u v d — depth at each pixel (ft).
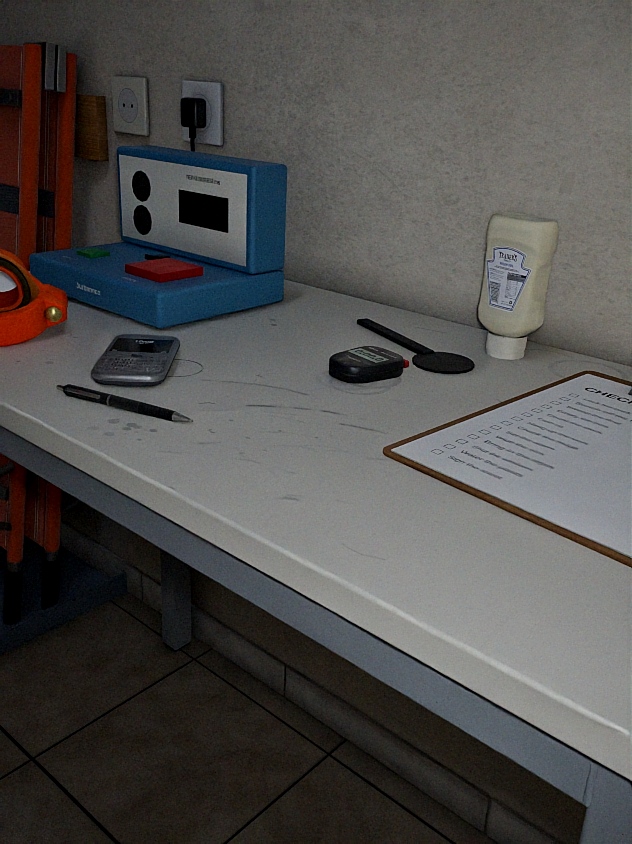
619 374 2.750
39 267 3.352
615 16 2.622
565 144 2.829
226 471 1.943
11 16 4.780
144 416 2.229
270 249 3.235
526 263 2.688
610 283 2.849
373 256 3.495
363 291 3.581
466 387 2.564
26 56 4.195
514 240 2.686
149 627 5.267
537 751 1.384
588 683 1.309
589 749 1.264
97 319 3.068
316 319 3.211
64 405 2.275
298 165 3.641
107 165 4.552
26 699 4.622
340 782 4.176
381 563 1.603
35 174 4.376
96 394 2.277
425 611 1.464
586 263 2.887
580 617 1.471
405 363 2.644
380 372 2.564
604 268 2.849
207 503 1.794
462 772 3.947
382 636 1.504
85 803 3.994
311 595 1.608
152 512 1.984
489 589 1.538
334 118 3.445
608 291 2.861
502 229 2.713
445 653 1.411
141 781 4.128
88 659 4.950
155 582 5.332
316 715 4.556
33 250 4.494
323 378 2.580
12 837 3.808
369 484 1.915
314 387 2.501
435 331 3.131
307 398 2.412
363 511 1.793
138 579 5.458
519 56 2.857
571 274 2.933
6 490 4.903
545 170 2.898
